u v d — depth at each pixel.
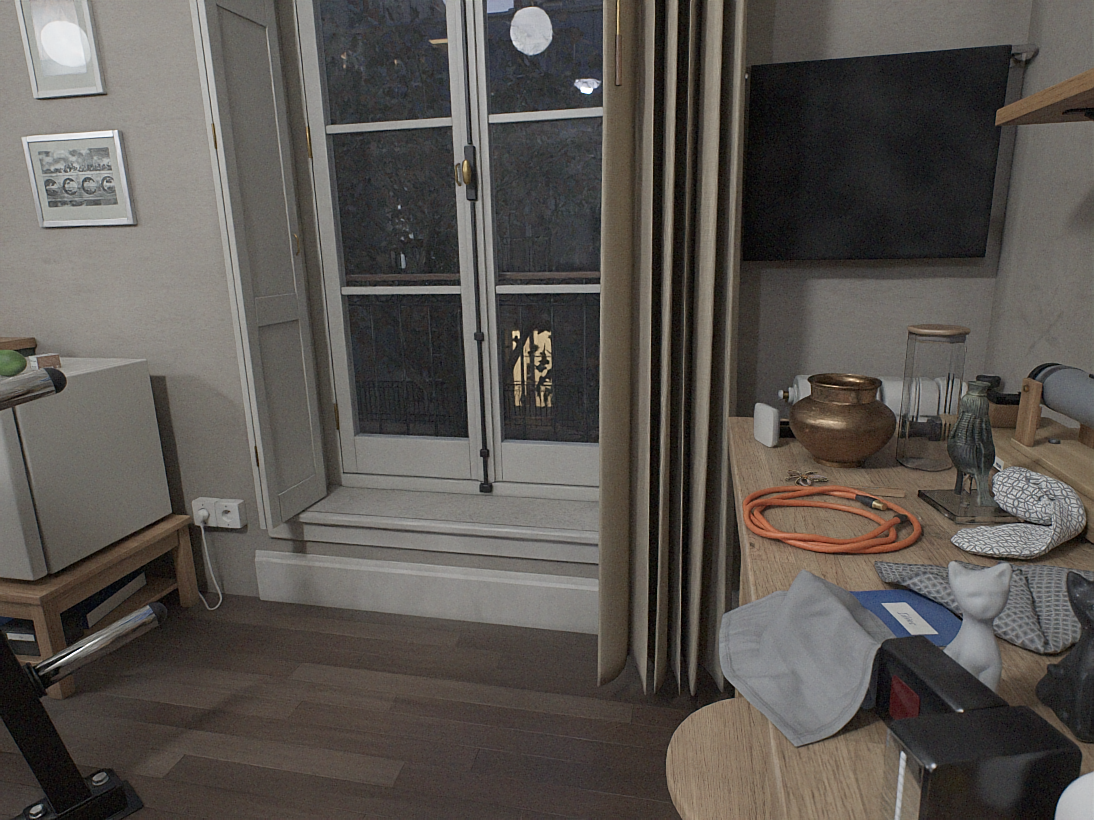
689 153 1.351
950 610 0.601
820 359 1.673
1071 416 0.896
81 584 1.793
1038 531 0.758
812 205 1.527
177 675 1.831
